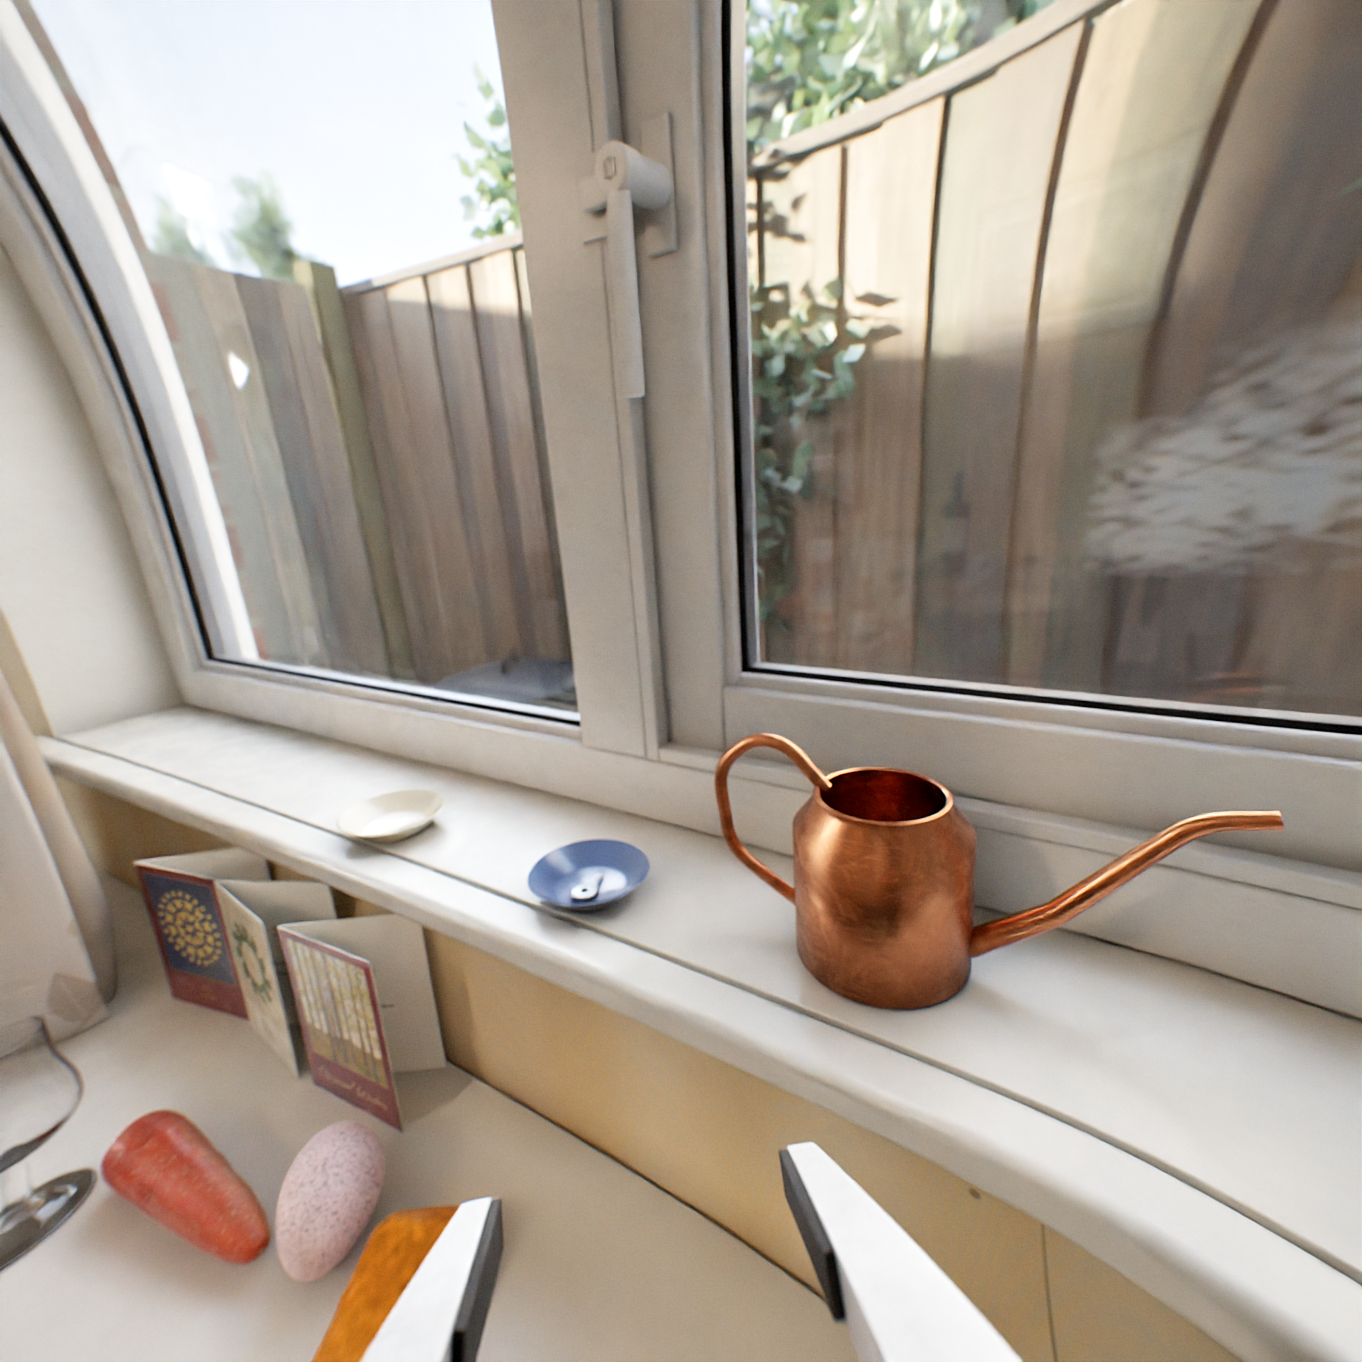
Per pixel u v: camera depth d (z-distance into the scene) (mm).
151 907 722
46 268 900
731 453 516
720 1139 472
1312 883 380
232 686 976
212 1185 523
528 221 521
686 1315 449
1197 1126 335
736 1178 474
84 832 1024
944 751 479
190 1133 557
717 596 543
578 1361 437
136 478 962
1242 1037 377
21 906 664
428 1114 589
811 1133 426
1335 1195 319
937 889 377
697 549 540
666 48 459
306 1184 486
